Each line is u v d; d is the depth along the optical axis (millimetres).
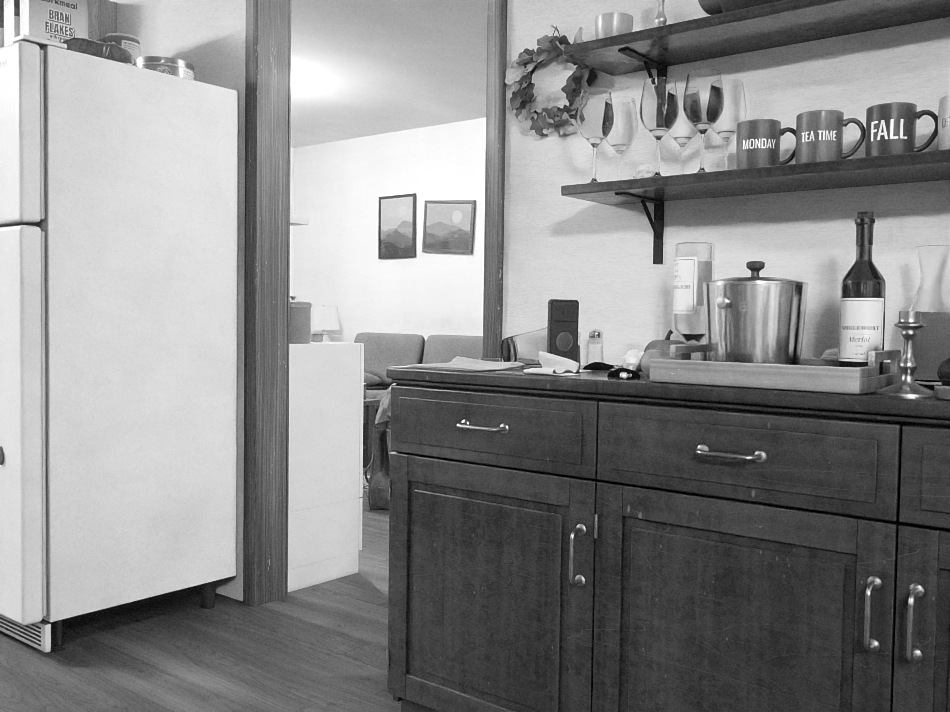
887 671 1381
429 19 4578
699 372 1574
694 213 2029
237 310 2995
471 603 1890
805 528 1454
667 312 2075
